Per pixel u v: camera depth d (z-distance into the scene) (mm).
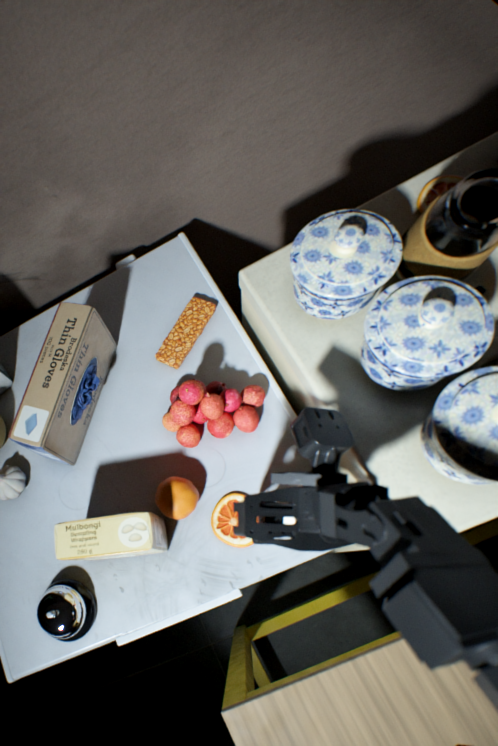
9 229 665
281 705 558
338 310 488
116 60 514
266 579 1335
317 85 640
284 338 544
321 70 621
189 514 580
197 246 858
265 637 1296
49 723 1421
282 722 553
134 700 1362
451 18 617
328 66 620
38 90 512
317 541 422
